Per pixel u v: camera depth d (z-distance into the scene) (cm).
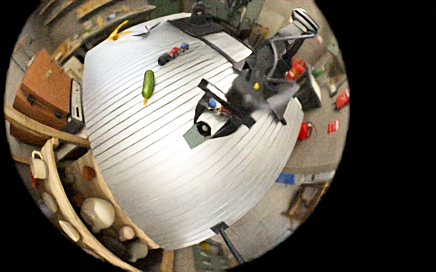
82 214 14.6
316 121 30.4
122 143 33.1
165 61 47.4
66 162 49.1
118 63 50.7
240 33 198.4
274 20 94.6
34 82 14.1
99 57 56.0
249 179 25.7
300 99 57.2
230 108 19.1
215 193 25.9
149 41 58.2
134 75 45.9
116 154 32.4
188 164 30.2
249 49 55.2
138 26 72.2
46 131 18.0
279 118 32.0
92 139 33.3
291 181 39.1
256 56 13.9
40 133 14.3
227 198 23.6
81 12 65.6
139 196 25.2
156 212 22.4
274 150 29.1
